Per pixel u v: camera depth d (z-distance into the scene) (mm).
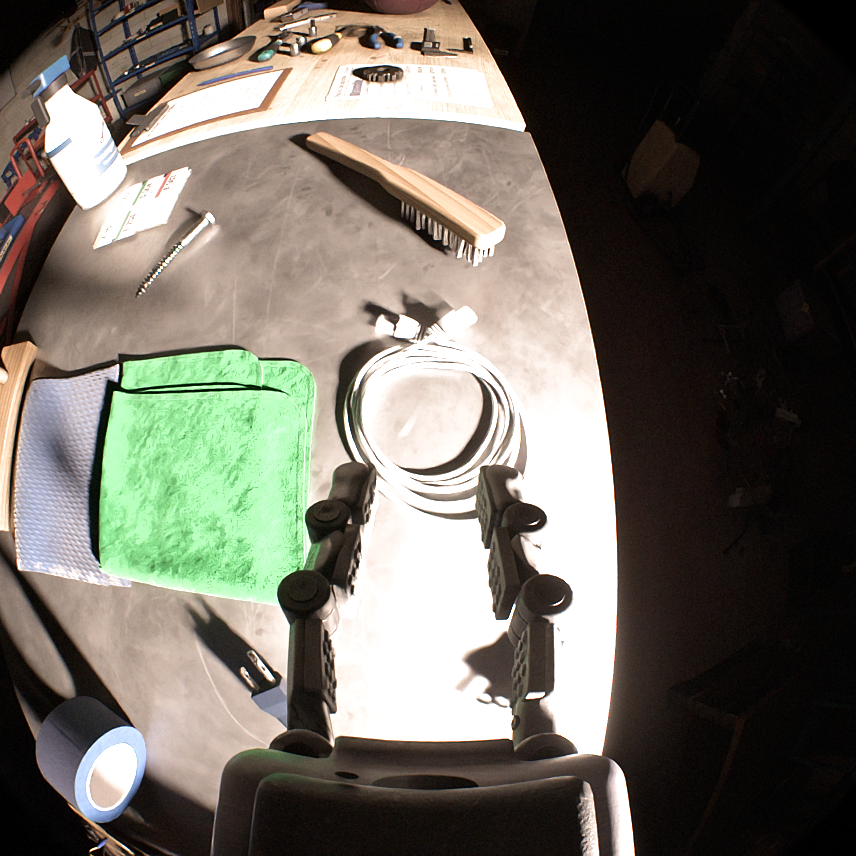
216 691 181
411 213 270
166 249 257
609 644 216
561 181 1507
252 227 268
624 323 1316
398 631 208
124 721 141
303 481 219
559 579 82
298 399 234
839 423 1442
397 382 246
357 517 107
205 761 161
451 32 455
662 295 1389
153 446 209
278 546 207
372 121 321
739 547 1143
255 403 223
